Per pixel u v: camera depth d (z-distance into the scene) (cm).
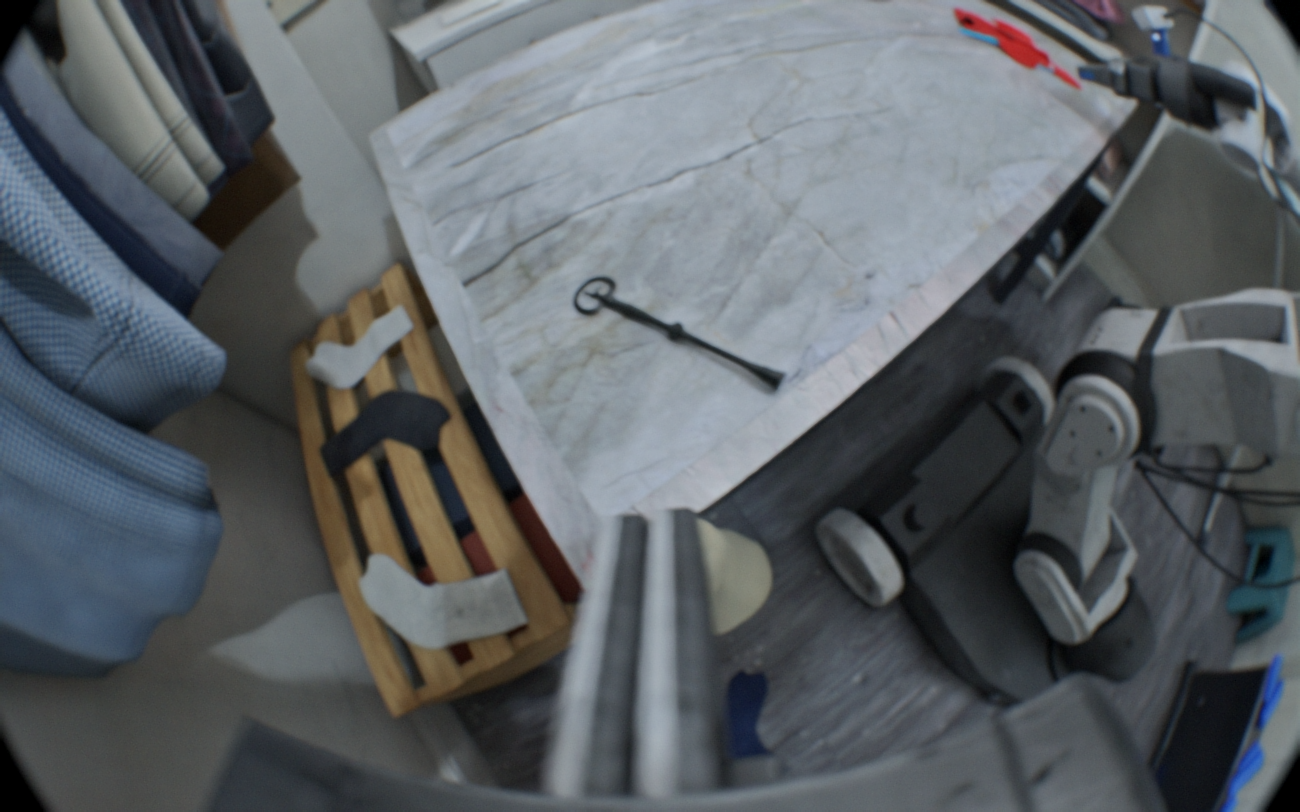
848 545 68.5
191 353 12.1
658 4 50.4
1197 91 12.8
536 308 28.2
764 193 30.0
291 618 56.3
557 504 22.9
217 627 39.2
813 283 26.3
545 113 38.7
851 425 95.3
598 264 29.0
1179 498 68.4
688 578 6.7
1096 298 98.2
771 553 87.0
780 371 22.8
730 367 24.7
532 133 37.3
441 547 53.7
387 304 80.7
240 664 39.3
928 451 72.3
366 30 66.7
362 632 49.7
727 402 23.9
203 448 55.0
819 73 37.1
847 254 26.9
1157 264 75.0
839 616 79.7
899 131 32.1
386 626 79.3
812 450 94.3
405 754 58.0
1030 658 54.4
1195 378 20.5
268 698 40.1
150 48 10.8
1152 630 35.7
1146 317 28.8
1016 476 68.7
